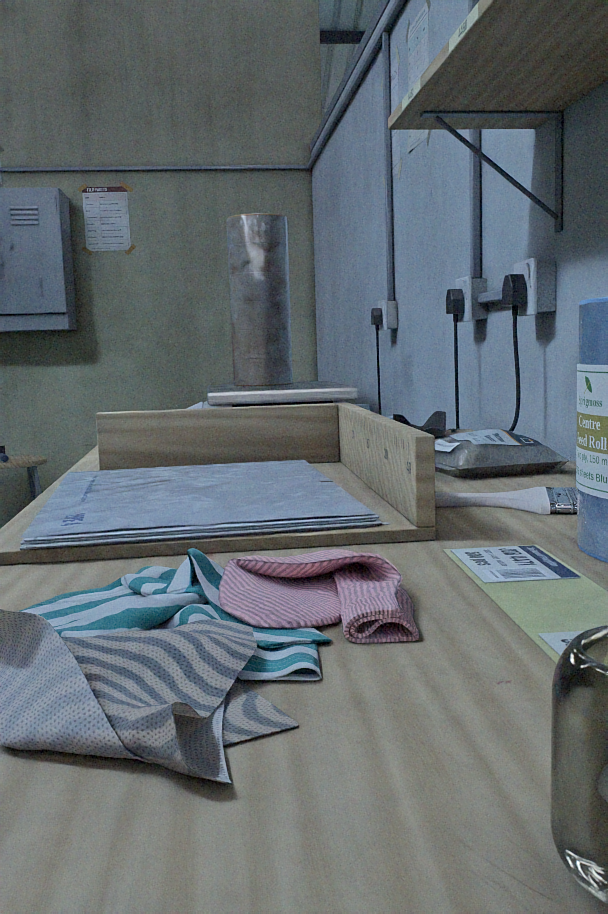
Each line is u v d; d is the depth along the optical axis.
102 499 0.882
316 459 1.183
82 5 4.019
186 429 1.157
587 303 0.668
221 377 4.304
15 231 3.841
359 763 0.358
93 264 4.167
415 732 0.385
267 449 1.173
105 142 4.105
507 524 0.812
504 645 0.491
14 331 4.082
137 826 0.316
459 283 1.707
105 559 0.724
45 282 3.882
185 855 0.297
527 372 1.473
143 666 0.422
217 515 0.784
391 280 2.473
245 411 1.163
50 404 4.224
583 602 0.563
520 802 0.324
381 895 0.272
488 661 0.467
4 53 4.006
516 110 1.270
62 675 0.384
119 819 0.321
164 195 4.165
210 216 4.202
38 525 0.762
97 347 4.217
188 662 0.431
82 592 0.610
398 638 0.501
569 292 1.288
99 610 0.571
